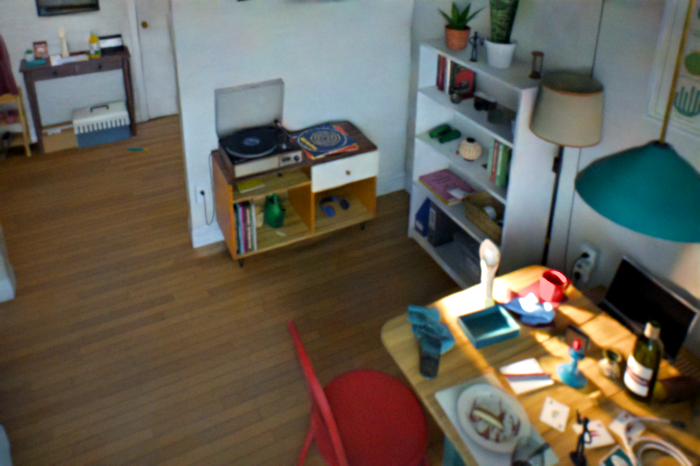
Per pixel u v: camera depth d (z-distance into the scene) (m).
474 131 3.162
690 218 1.057
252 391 2.476
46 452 2.230
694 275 2.080
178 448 2.236
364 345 2.705
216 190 3.282
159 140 4.813
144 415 2.375
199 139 3.235
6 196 4.013
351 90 3.583
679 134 2.058
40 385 2.523
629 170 1.142
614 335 1.852
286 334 2.777
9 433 2.308
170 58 5.120
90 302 3.006
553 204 2.436
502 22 2.591
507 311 1.960
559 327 1.888
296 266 3.253
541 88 2.275
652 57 2.114
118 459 2.198
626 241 2.337
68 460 2.198
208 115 3.214
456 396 1.641
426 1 3.448
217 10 3.050
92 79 4.875
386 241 3.458
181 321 2.869
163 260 3.322
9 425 2.342
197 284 3.124
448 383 1.690
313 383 1.565
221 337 2.766
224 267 3.255
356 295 3.023
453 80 2.998
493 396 1.624
